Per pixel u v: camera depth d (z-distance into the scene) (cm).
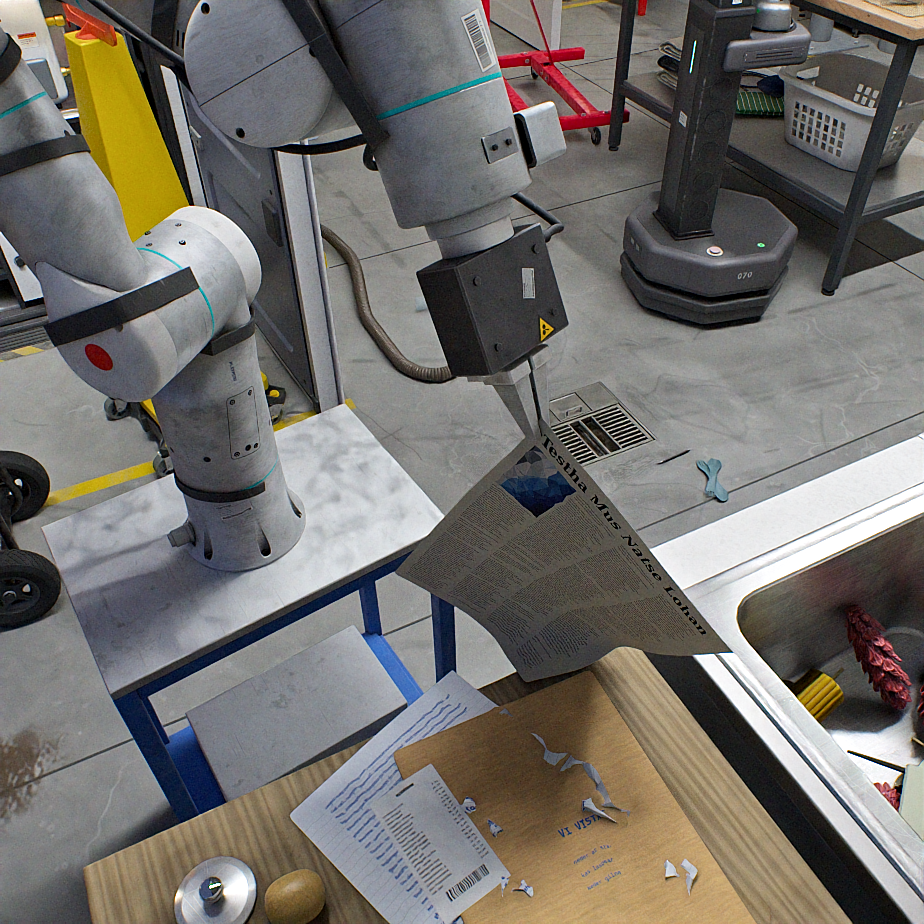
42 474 215.6
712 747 81.8
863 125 278.4
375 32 51.8
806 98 292.3
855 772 77.4
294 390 258.9
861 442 238.9
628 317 284.4
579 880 72.7
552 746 81.6
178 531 108.1
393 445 240.6
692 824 76.5
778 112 326.9
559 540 74.9
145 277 80.0
